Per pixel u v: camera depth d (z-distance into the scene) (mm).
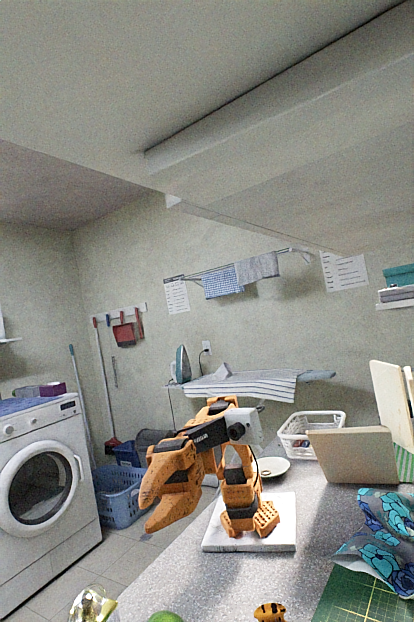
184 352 2490
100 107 133
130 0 93
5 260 2863
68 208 2851
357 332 2041
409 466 749
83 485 2150
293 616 441
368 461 656
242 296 2444
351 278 2035
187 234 2670
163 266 2825
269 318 2343
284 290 2271
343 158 272
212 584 518
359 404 2062
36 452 1906
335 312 2103
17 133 140
